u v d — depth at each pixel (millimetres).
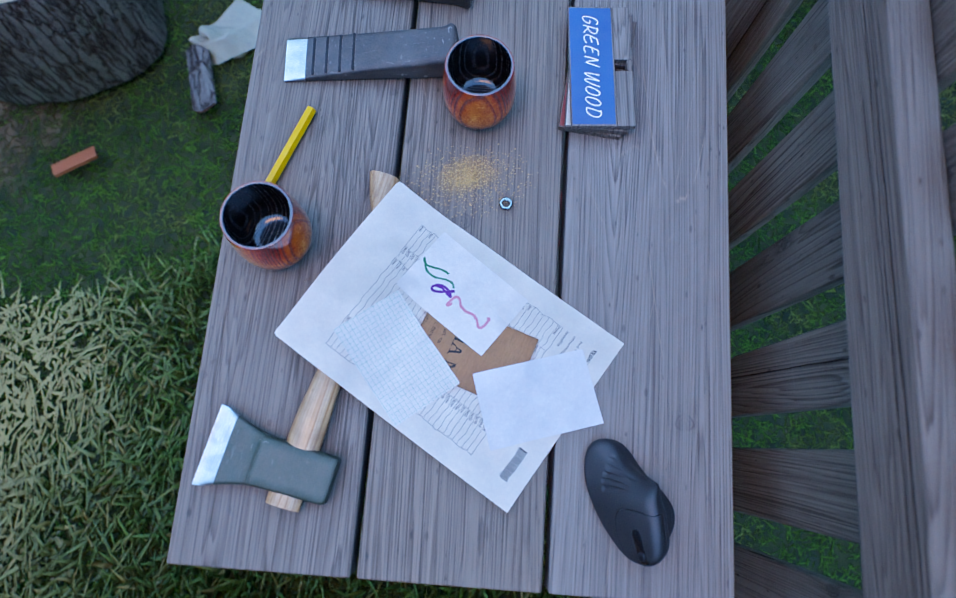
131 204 1577
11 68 1457
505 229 693
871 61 538
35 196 1581
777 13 823
